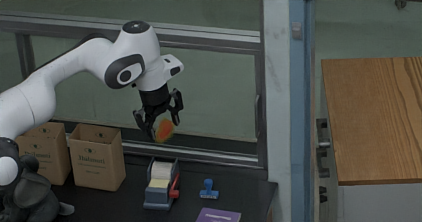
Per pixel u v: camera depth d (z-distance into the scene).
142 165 3.178
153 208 2.994
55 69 2.592
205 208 2.969
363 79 3.844
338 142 3.520
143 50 2.603
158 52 2.641
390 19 4.265
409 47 4.314
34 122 2.475
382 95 3.750
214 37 2.922
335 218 3.502
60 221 2.968
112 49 2.588
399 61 3.942
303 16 2.757
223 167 3.152
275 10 2.769
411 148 3.476
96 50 2.610
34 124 2.480
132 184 3.099
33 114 2.460
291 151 3.008
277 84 2.897
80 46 2.642
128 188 3.084
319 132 3.685
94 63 2.601
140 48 2.596
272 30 2.806
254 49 2.906
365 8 4.266
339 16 4.317
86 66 2.635
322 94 3.943
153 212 2.987
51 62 2.600
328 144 3.630
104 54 2.590
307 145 3.028
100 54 2.597
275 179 3.082
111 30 2.990
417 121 3.606
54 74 2.592
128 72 2.588
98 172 3.050
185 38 2.943
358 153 3.464
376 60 3.953
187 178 3.113
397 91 3.769
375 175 3.361
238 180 3.096
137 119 2.750
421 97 3.731
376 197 3.383
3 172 2.385
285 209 3.135
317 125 3.721
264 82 2.958
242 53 2.933
